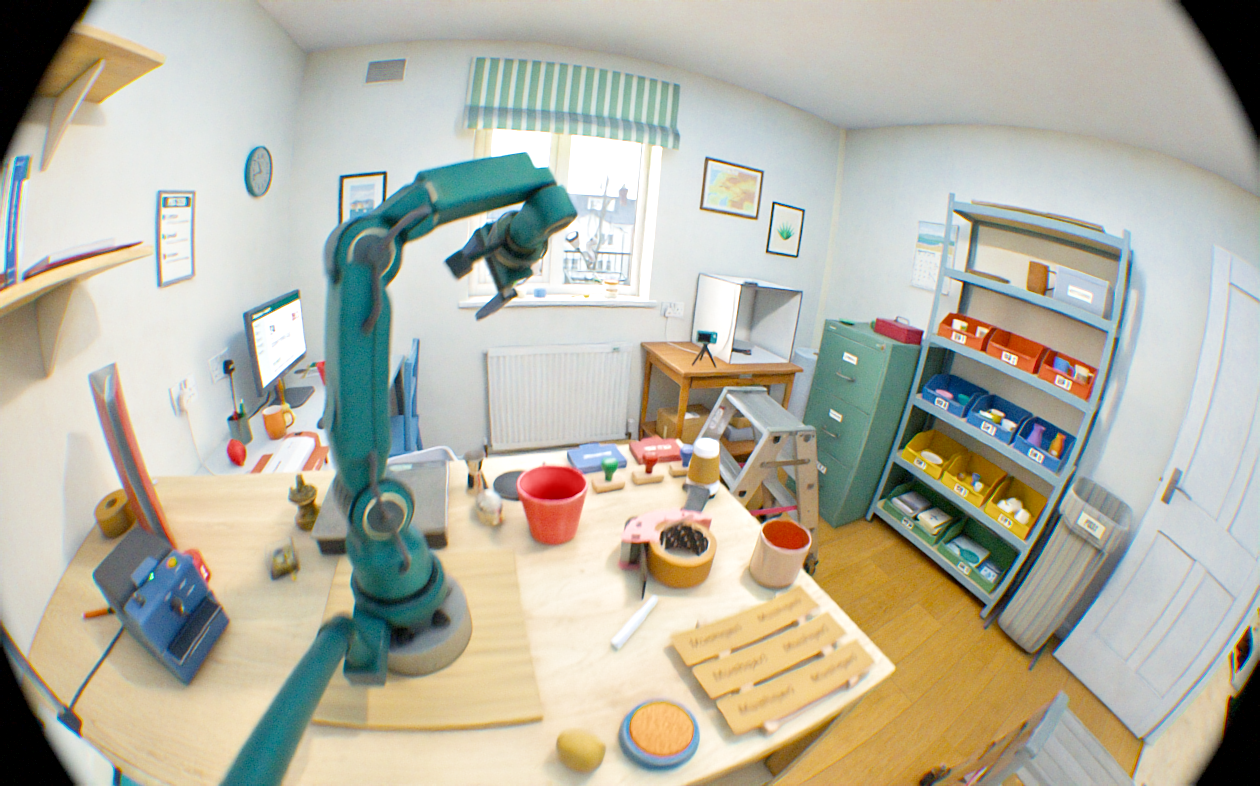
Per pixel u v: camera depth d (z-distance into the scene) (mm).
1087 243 991
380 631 328
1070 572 970
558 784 290
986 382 1721
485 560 563
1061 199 1104
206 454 870
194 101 499
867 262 2428
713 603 544
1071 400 1049
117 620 203
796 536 604
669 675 430
